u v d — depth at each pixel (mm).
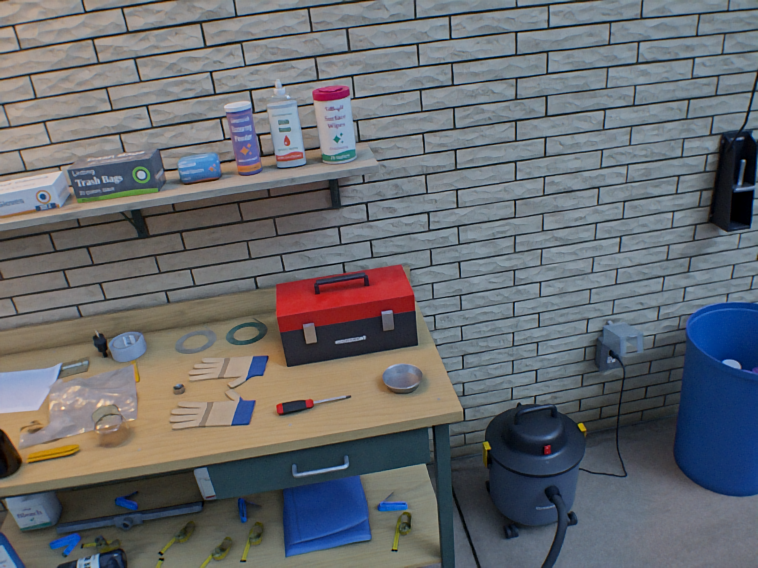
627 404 2606
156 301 2050
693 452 2292
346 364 1799
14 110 1695
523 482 2053
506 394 2474
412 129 1896
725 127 2043
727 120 2032
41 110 1707
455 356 2349
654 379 2558
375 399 1645
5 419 1723
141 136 1786
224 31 1682
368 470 1654
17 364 1979
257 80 1759
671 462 2448
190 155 1721
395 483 2234
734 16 1861
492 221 2097
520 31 1808
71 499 2311
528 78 1870
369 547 2000
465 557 2174
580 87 1905
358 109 1843
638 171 2077
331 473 1640
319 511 2111
